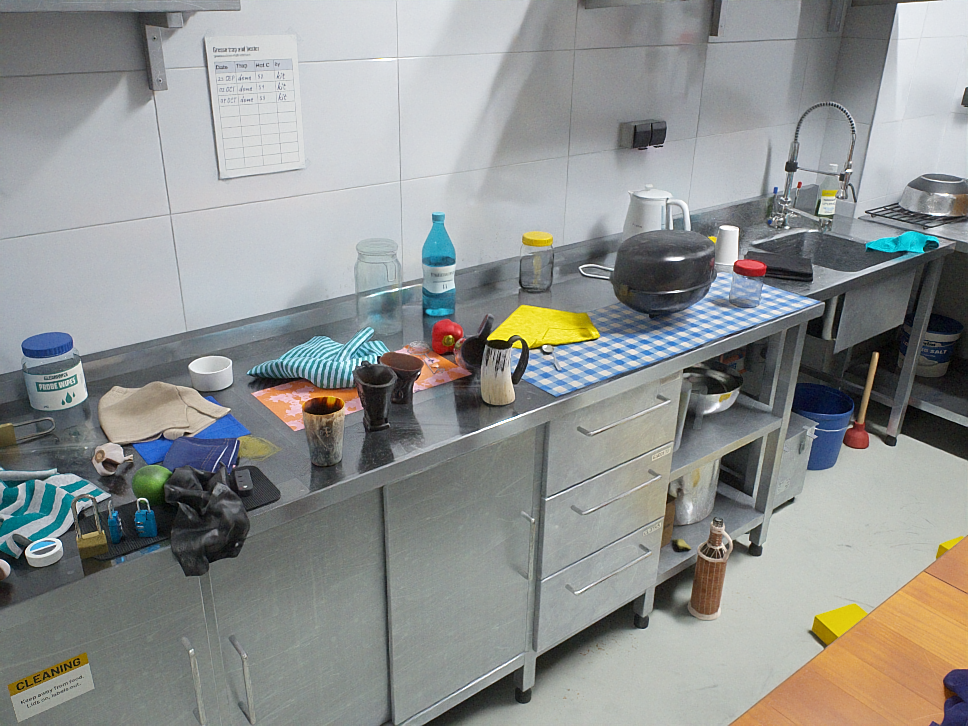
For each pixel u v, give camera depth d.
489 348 1.698
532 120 2.394
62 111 1.645
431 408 1.734
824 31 3.123
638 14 2.510
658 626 2.419
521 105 2.351
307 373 1.780
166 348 1.906
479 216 2.391
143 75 1.715
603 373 1.898
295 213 2.031
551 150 2.478
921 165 3.556
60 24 1.593
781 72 3.044
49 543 1.276
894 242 2.944
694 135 2.861
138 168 1.770
